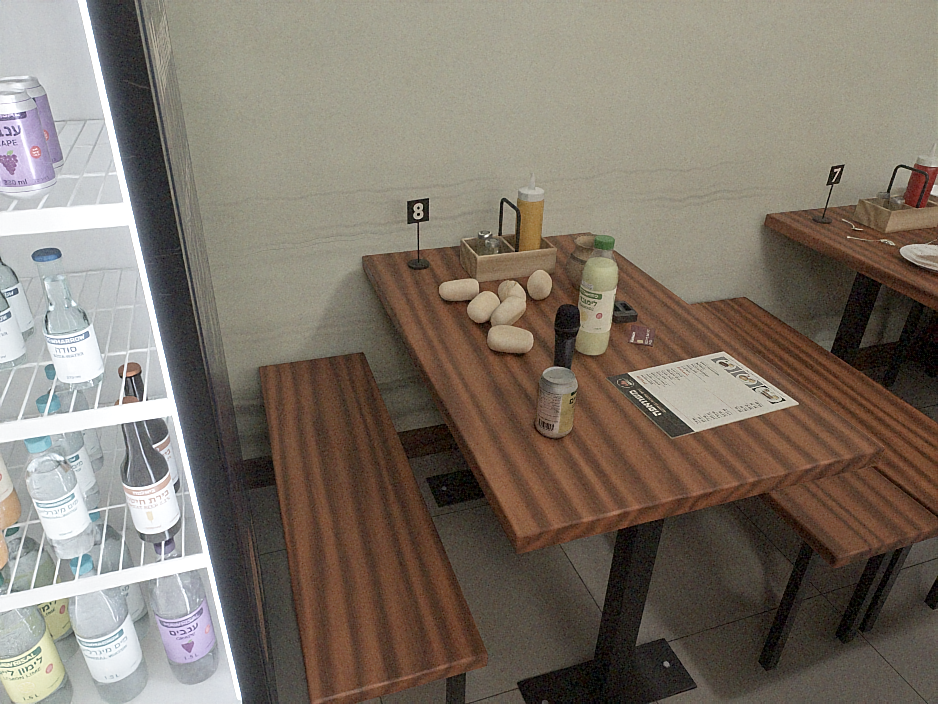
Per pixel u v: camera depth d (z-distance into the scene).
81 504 1.048
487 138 1.890
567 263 1.718
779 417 1.288
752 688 1.635
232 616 1.011
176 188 0.764
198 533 1.597
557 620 1.788
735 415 1.286
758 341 2.153
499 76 1.818
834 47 2.108
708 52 1.979
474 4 1.710
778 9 1.985
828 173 2.342
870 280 2.329
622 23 1.856
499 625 1.770
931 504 1.529
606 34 1.856
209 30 1.554
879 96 2.254
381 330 2.074
